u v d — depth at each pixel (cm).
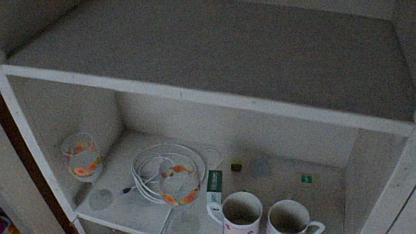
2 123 173.0
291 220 67.9
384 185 42.2
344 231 67.9
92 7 64.4
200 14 58.5
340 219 71.3
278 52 47.3
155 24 56.1
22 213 174.8
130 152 89.9
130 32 54.2
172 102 85.4
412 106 37.1
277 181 80.6
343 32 52.0
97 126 83.3
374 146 56.9
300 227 66.1
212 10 59.7
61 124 69.2
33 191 181.6
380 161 51.3
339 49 47.7
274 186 79.3
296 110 38.5
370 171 56.6
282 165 84.4
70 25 58.3
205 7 61.0
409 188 40.6
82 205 76.9
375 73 42.7
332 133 76.8
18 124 58.1
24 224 183.8
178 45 49.9
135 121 94.3
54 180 67.6
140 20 57.7
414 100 38.0
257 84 41.4
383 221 46.2
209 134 89.0
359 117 36.4
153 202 77.2
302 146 82.2
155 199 77.3
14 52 51.8
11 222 190.1
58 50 51.0
